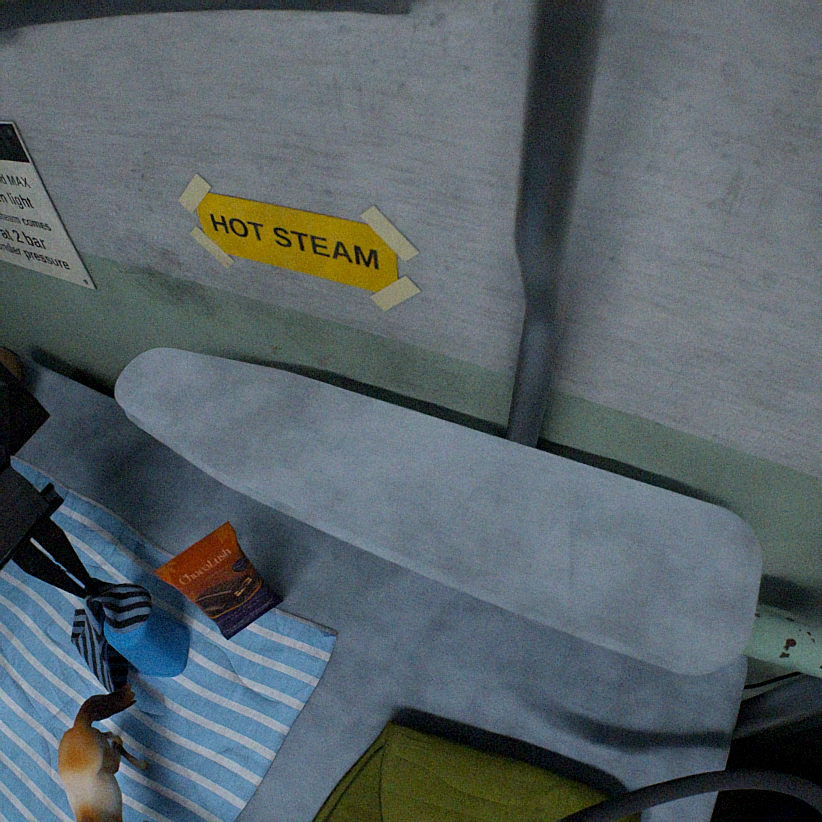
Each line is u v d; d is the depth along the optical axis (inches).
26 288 32.06
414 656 23.66
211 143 17.17
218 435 18.55
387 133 14.54
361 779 20.48
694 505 16.34
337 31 12.64
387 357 22.21
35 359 41.69
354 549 26.64
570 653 23.34
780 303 13.22
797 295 12.81
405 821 18.54
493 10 10.89
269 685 23.02
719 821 35.88
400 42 12.32
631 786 19.87
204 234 20.86
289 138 15.90
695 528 15.91
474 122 13.29
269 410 19.04
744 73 9.62
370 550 16.98
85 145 19.52
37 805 19.49
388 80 13.26
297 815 19.90
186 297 24.92
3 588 25.54
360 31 12.44
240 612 22.59
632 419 19.06
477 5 10.93
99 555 26.64
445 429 18.32
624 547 15.75
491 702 22.37
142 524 27.66
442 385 22.13
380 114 14.15
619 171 12.68
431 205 15.85
